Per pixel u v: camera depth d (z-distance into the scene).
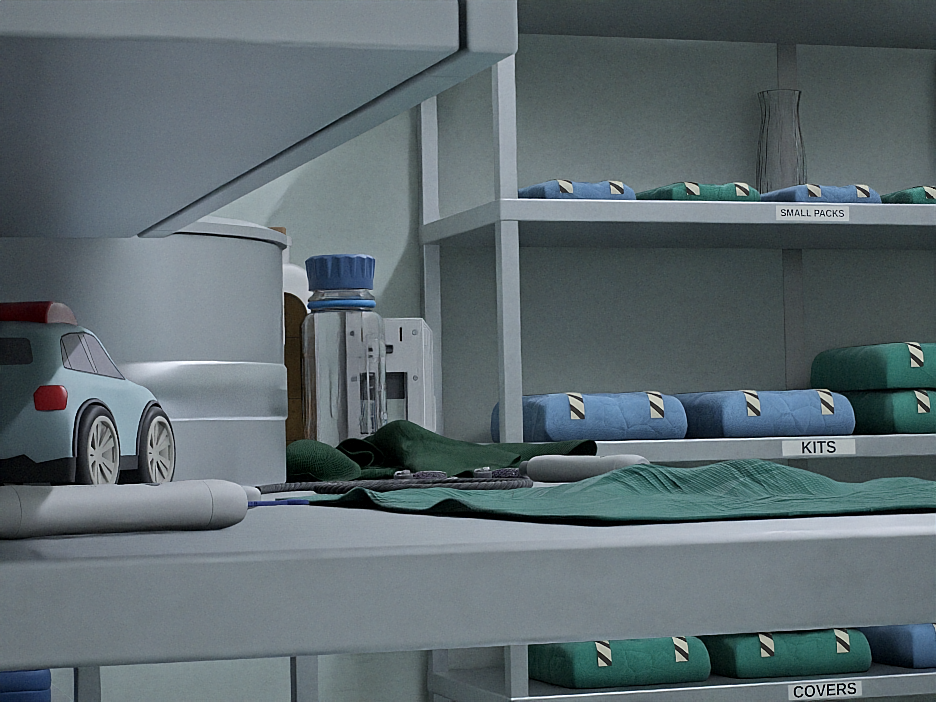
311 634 0.621
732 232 3.145
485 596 0.637
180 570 0.610
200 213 1.088
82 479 1.083
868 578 0.675
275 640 0.618
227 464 1.299
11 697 2.402
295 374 1.774
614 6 3.131
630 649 2.990
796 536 0.668
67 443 1.078
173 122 0.776
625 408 3.001
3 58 0.640
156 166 0.899
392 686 3.239
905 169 3.533
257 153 0.865
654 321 3.390
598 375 3.358
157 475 1.178
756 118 3.456
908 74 3.542
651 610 0.652
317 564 0.622
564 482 1.357
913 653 3.119
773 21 3.271
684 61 3.423
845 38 3.425
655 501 0.820
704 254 3.420
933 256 3.542
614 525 0.736
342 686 3.216
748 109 3.453
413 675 3.250
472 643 0.636
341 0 0.635
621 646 2.988
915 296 3.529
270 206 3.213
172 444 1.195
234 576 0.615
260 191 3.209
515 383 2.904
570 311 3.348
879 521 0.722
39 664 0.598
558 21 3.236
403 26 0.640
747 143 3.450
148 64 0.656
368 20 0.637
